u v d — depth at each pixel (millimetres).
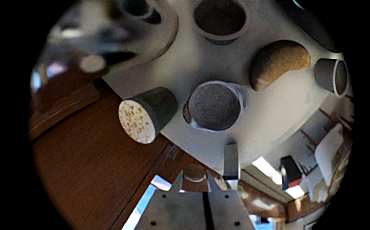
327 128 659
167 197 111
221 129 190
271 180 1441
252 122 194
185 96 213
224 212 81
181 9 128
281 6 60
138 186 178
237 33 89
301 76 115
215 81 155
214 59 164
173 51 176
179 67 188
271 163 1268
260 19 100
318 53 72
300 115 146
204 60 170
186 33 153
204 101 206
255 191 1512
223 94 187
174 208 91
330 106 544
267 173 1385
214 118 213
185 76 194
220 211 84
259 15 96
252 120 192
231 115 198
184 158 1273
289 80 131
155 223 63
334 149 284
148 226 59
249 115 190
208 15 123
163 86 216
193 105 203
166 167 1045
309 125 811
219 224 65
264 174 1414
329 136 397
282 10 69
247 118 194
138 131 150
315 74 94
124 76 234
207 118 217
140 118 137
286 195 1585
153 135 152
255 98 172
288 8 57
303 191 1354
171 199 108
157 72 205
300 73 114
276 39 107
